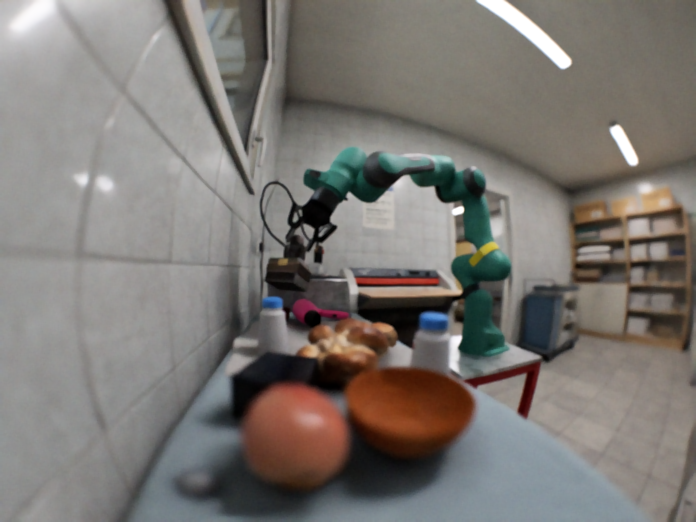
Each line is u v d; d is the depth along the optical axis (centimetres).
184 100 21.8
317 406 12.6
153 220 20.5
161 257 22.8
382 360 37.2
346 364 26.4
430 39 102.2
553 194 261.3
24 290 5.3
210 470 11.1
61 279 8.4
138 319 17.8
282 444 9.7
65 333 8.3
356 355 27.7
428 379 21.4
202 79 23.5
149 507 6.0
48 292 7.2
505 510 6.7
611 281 191.9
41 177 5.9
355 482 11.9
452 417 16.4
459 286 689.3
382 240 186.8
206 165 34.3
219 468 11.7
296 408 11.8
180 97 20.6
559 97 112.1
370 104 183.1
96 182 11.1
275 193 169.2
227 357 34.8
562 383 127.4
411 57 121.8
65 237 8.7
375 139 190.5
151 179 19.0
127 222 15.9
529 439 12.7
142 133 15.6
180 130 23.0
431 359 24.4
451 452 14.0
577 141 156.3
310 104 178.6
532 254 235.9
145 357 18.1
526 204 238.0
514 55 93.1
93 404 9.3
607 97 81.2
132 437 12.5
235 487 10.2
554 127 151.9
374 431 12.9
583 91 91.8
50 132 5.7
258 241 99.1
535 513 5.4
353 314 80.6
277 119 132.3
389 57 124.8
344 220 180.3
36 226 6.1
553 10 45.3
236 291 63.5
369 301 150.9
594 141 142.0
